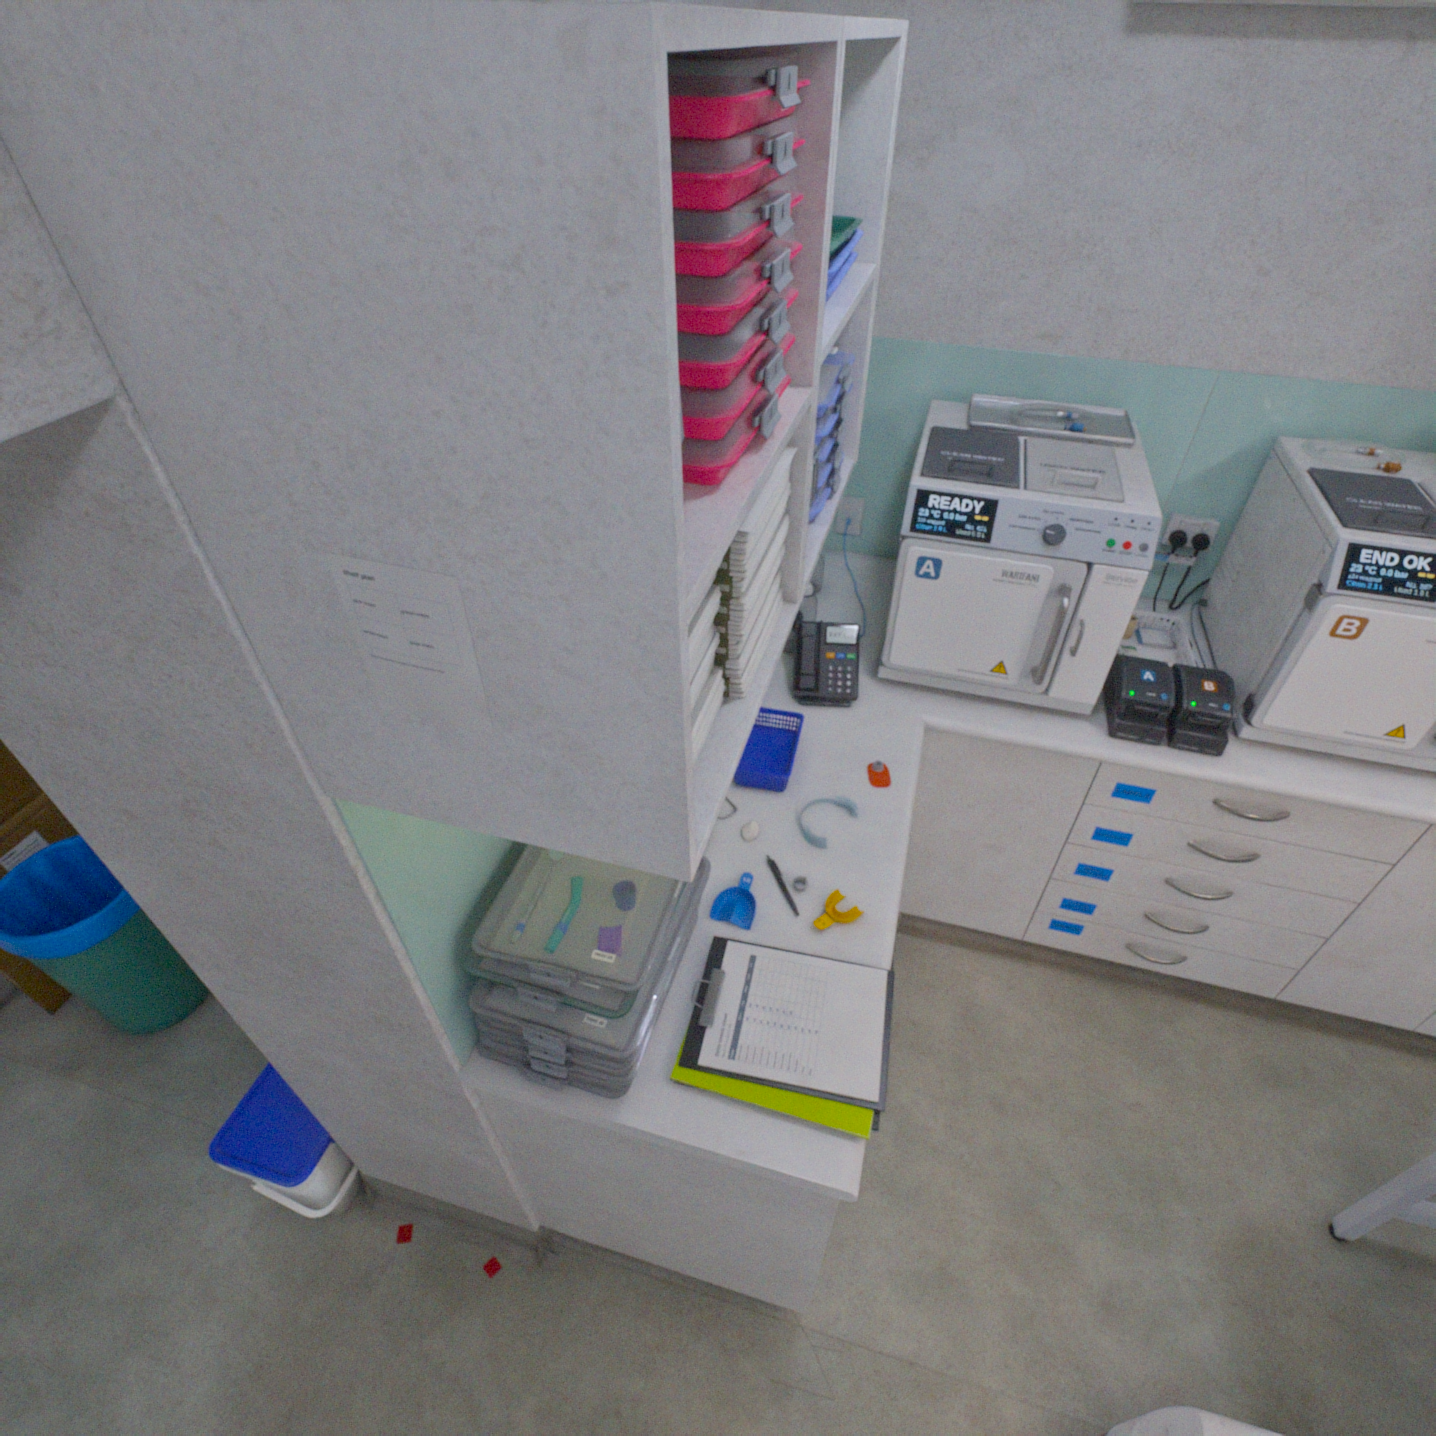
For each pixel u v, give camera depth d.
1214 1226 1.803
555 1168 1.381
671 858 0.688
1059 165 1.638
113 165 0.420
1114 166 1.616
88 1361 1.587
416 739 0.675
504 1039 1.158
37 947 1.750
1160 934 2.050
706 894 1.410
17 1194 1.807
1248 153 1.550
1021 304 1.816
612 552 0.496
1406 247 1.577
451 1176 1.547
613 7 0.322
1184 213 1.634
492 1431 1.520
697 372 0.592
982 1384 1.586
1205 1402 1.571
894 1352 1.621
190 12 0.364
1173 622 2.086
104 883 2.037
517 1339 1.626
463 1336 1.628
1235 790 1.701
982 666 1.738
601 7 0.323
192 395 0.504
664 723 0.582
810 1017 1.216
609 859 0.714
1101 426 1.800
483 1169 1.455
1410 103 1.448
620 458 0.452
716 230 0.646
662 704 0.570
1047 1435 1.530
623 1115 1.123
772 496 0.811
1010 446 1.711
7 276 0.442
